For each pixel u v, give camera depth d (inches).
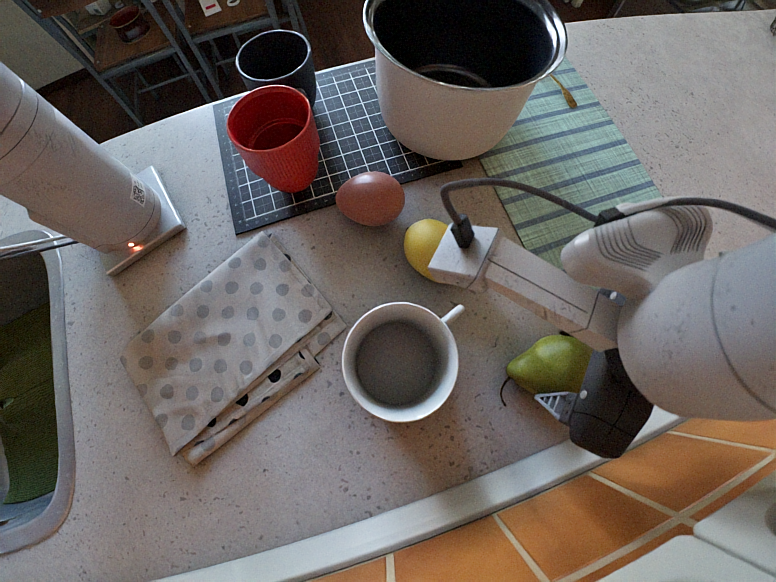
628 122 15.51
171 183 14.52
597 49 16.97
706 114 15.86
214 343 12.21
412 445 11.59
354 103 15.52
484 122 11.69
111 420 11.74
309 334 12.48
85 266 13.45
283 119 12.41
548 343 10.77
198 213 14.08
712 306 3.95
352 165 14.55
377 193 11.72
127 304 12.98
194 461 11.05
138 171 14.74
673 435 9.99
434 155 13.93
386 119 13.84
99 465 11.28
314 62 60.46
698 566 3.76
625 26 17.68
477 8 12.95
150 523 10.79
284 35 12.89
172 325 12.19
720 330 3.75
